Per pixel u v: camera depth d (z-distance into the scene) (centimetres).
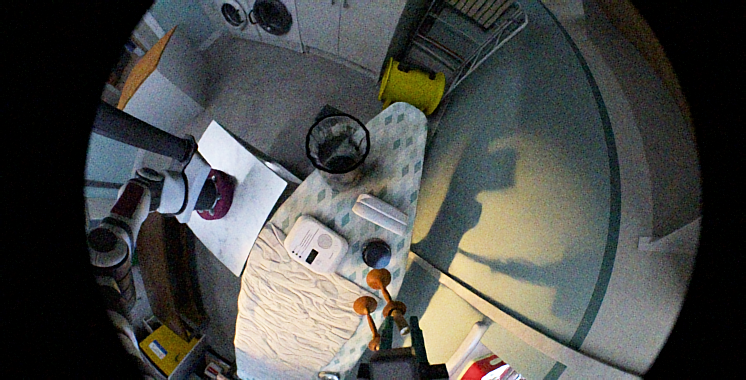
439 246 55.9
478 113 73.2
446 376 9.0
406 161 39.8
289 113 111.2
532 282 22.2
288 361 28.7
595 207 15.8
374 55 97.4
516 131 43.5
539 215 27.4
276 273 30.8
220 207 35.3
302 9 61.0
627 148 10.0
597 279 11.2
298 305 31.7
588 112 19.2
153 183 10.9
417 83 100.1
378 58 99.3
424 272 55.6
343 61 118.4
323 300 33.4
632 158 9.0
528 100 41.3
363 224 36.8
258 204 43.0
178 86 41.6
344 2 54.0
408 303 53.2
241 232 40.8
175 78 35.2
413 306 49.9
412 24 88.5
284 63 107.7
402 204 39.3
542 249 23.6
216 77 85.2
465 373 21.9
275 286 30.5
